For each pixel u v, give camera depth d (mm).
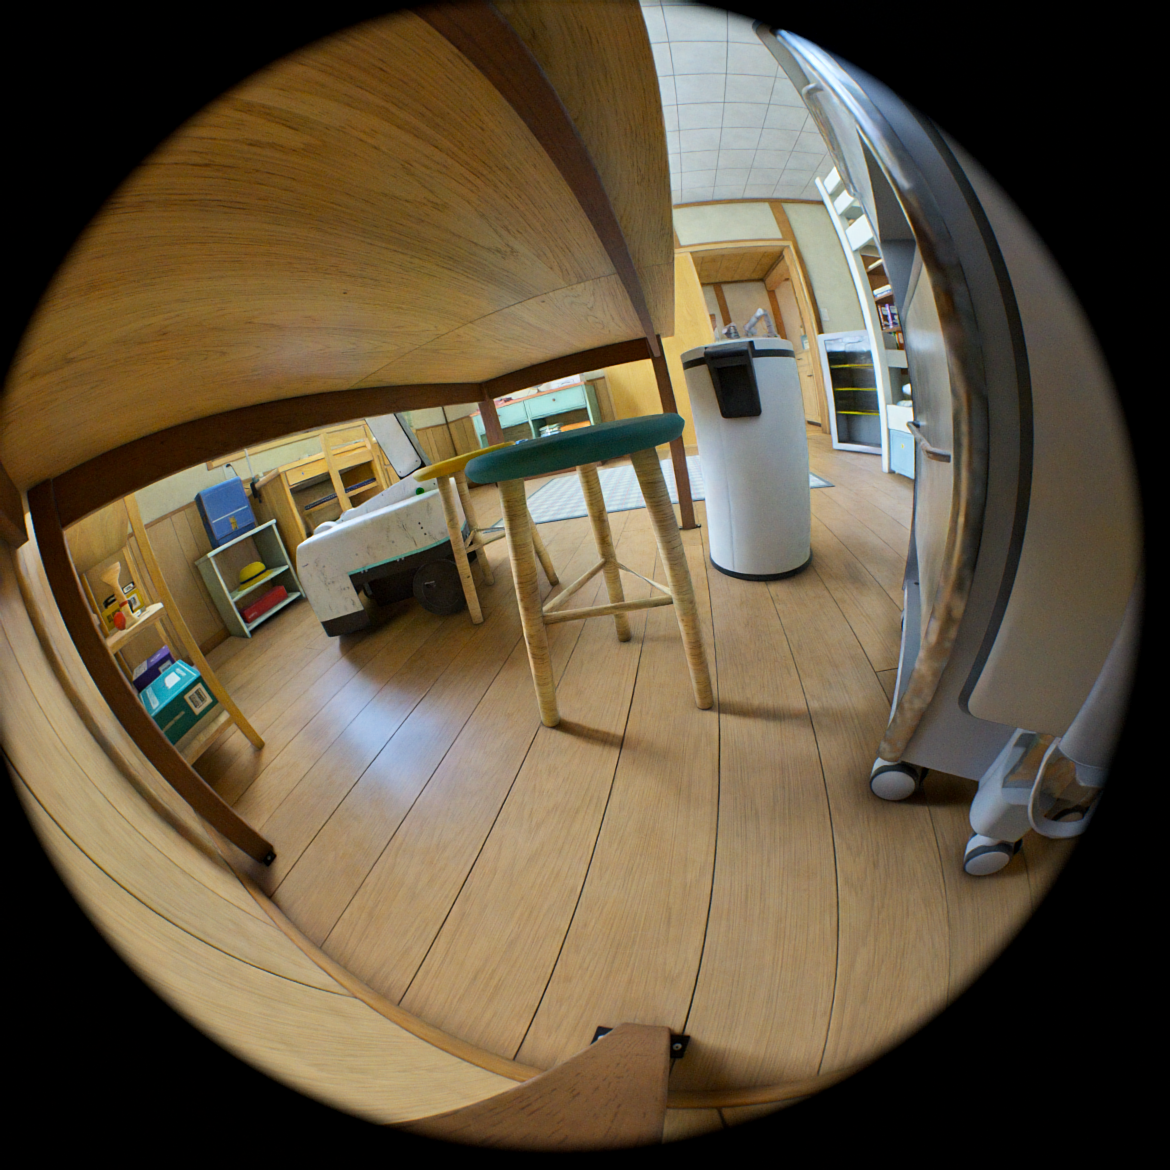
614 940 245
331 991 119
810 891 219
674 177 1585
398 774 546
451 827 433
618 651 752
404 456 1084
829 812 300
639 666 690
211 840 300
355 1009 107
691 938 224
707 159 1274
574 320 707
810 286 2053
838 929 158
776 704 496
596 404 3206
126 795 127
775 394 645
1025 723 73
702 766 443
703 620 768
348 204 142
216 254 105
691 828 360
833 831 272
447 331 566
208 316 169
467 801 477
